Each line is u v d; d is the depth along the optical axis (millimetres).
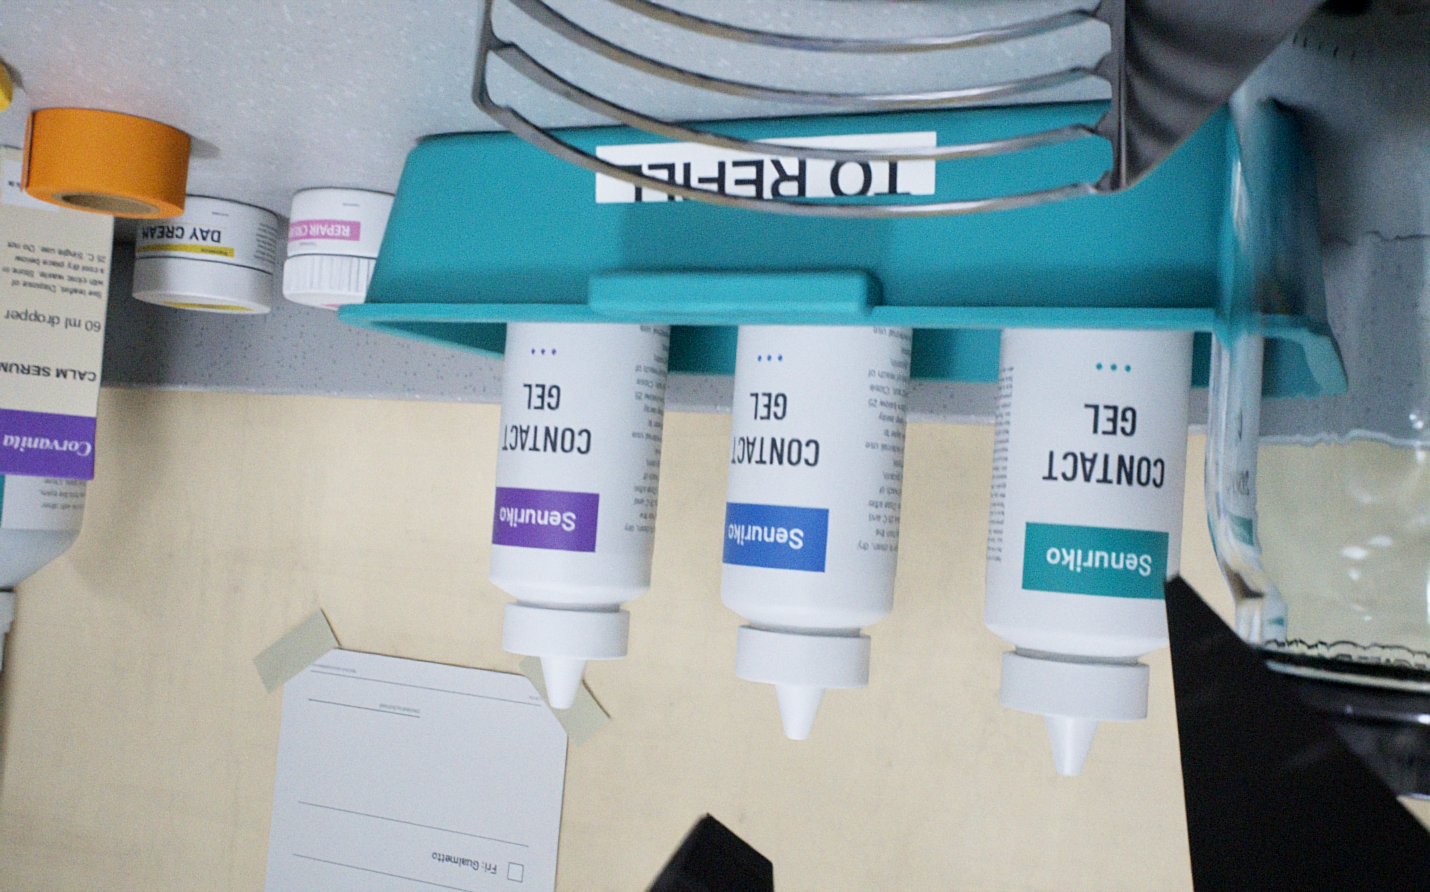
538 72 253
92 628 734
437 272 445
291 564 691
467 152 450
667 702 614
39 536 611
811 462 432
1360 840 87
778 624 442
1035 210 374
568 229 430
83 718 733
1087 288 364
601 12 338
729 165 409
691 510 615
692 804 607
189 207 587
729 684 604
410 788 657
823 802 586
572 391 465
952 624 571
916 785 572
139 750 718
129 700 723
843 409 433
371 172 524
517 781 636
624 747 620
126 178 465
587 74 387
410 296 448
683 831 608
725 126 417
